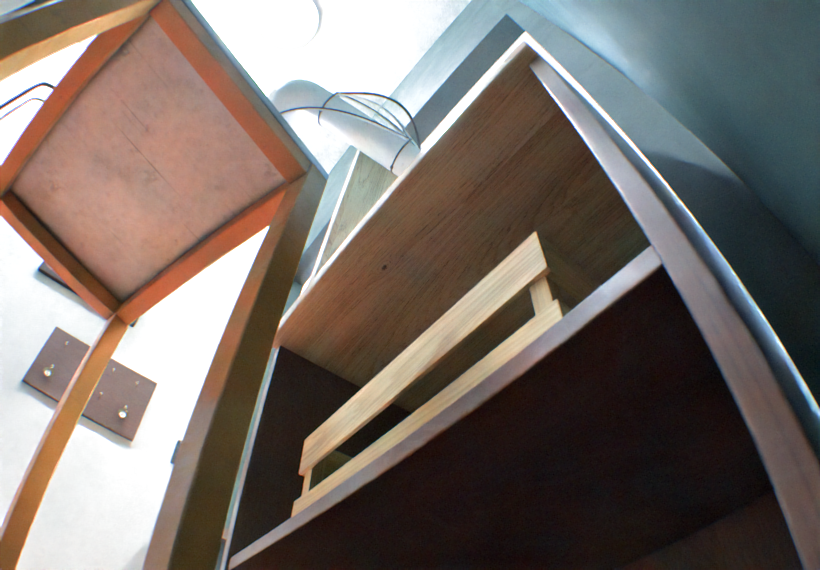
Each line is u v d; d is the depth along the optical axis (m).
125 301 0.755
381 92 2.805
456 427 0.358
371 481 0.409
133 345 1.705
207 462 0.295
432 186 0.704
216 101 0.555
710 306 0.218
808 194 0.234
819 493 0.135
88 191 0.625
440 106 1.915
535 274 0.436
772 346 0.302
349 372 0.955
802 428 0.154
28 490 0.490
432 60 2.326
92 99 0.536
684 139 0.580
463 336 0.484
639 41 0.360
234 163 0.611
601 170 0.682
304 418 0.838
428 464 0.391
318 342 0.904
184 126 0.573
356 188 1.367
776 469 0.154
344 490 0.435
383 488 0.417
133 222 0.663
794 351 0.345
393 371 0.570
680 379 0.328
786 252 0.390
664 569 0.524
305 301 0.841
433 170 0.688
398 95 2.559
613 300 0.284
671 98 0.481
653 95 0.620
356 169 1.417
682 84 0.352
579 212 0.729
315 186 0.594
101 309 0.732
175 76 0.529
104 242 0.684
